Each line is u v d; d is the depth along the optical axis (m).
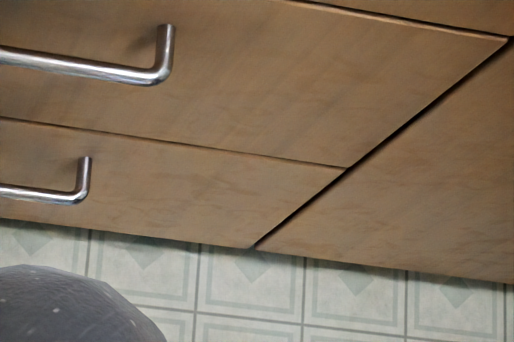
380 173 0.941
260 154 0.917
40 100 0.843
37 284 0.088
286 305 1.253
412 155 0.901
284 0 0.690
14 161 0.961
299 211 1.047
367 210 1.026
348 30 0.718
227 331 1.230
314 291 1.265
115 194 1.023
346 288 1.274
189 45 0.748
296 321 1.251
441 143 0.876
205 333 1.223
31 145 0.926
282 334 1.244
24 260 1.196
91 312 0.087
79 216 1.086
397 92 0.797
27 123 0.886
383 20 0.705
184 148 0.914
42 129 0.894
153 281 1.224
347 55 0.749
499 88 0.783
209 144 0.903
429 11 0.691
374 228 1.071
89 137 0.903
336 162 0.924
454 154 0.895
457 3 0.680
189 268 1.237
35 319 0.084
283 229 1.089
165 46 0.719
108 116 0.863
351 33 0.721
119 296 0.092
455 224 1.048
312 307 1.259
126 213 1.070
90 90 0.822
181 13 0.709
